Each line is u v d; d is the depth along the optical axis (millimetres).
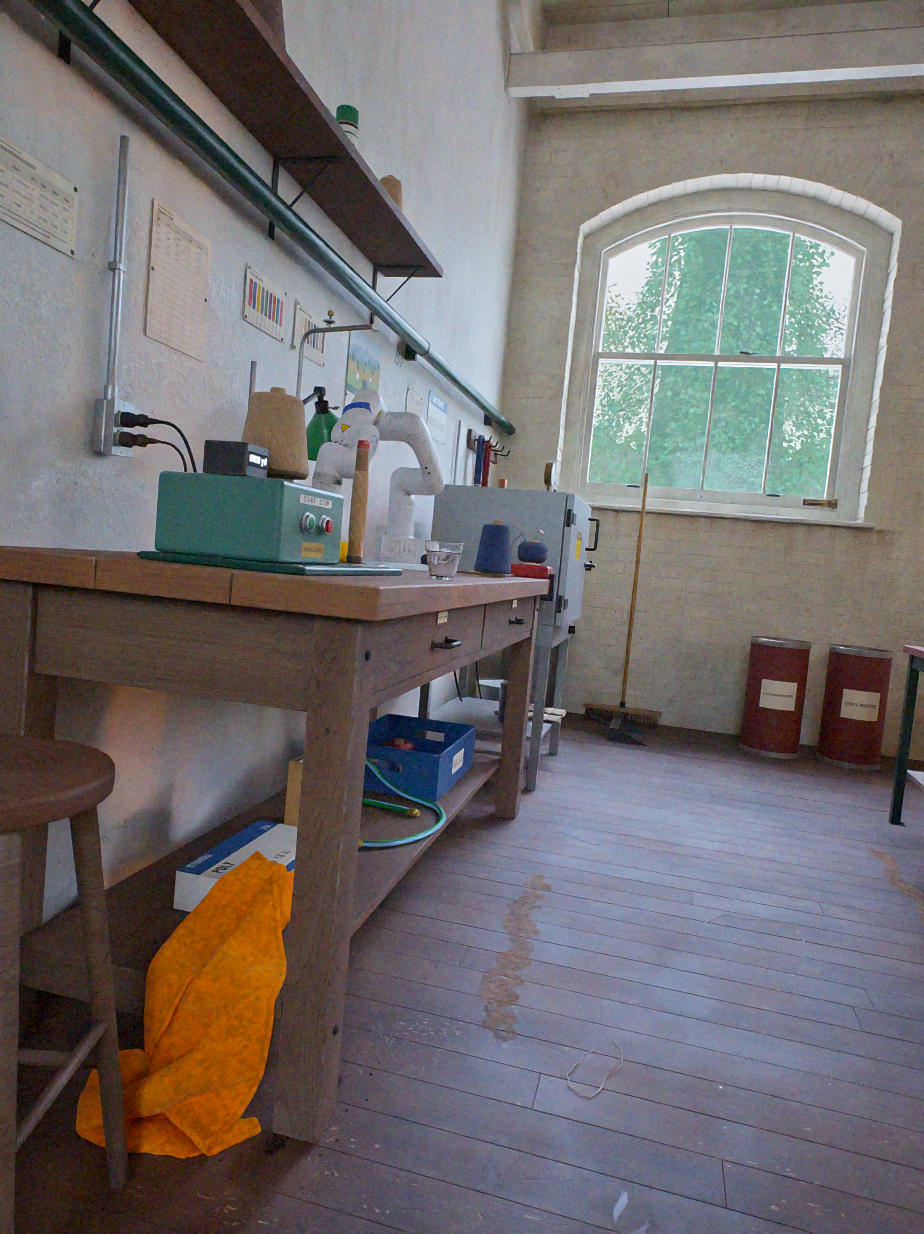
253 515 1299
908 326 4504
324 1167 1192
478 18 3730
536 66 4275
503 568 2354
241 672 1248
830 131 4561
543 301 4988
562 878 2362
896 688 4592
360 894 1661
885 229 4681
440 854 2461
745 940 2069
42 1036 1434
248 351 2087
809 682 4702
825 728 4290
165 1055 1275
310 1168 1188
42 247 1404
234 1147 1215
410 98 3008
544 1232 1114
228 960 1305
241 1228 1077
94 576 1245
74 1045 1417
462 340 4032
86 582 1246
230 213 1945
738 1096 1444
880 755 4608
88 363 1537
